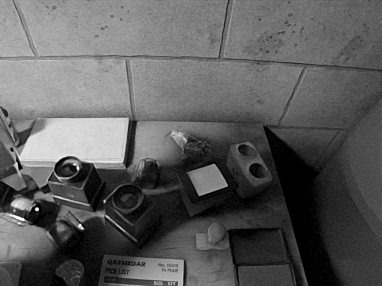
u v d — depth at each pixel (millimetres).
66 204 512
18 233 475
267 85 610
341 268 554
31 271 432
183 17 480
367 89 616
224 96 637
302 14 473
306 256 661
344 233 526
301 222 704
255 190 515
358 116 692
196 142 560
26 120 676
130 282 427
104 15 473
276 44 525
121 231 472
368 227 455
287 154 828
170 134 642
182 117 692
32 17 468
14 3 445
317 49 532
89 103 647
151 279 432
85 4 454
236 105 661
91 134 622
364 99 642
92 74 579
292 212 822
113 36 508
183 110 673
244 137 668
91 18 476
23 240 467
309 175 932
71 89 610
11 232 475
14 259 443
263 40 518
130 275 434
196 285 434
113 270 438
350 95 632
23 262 441
